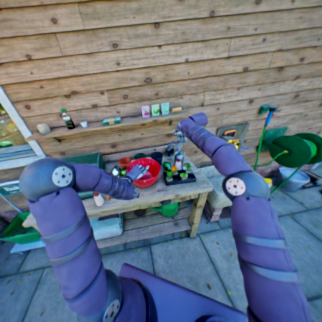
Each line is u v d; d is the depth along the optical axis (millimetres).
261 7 886
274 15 925
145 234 1280
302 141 1214
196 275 1147
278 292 217
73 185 298
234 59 1043
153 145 1372
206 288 1073
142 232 1299
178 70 1024
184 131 537
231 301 999
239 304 982
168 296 422
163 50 940
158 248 1358
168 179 980
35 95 971
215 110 1260
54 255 243
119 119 1030
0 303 1132
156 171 1055
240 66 1074
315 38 1043
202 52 980
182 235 1438
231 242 1332
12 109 992
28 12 749
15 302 1127
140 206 975
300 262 1145
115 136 1256
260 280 233
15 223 1418
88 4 767
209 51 983
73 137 1203
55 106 1034
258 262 242
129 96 1074
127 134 1263
